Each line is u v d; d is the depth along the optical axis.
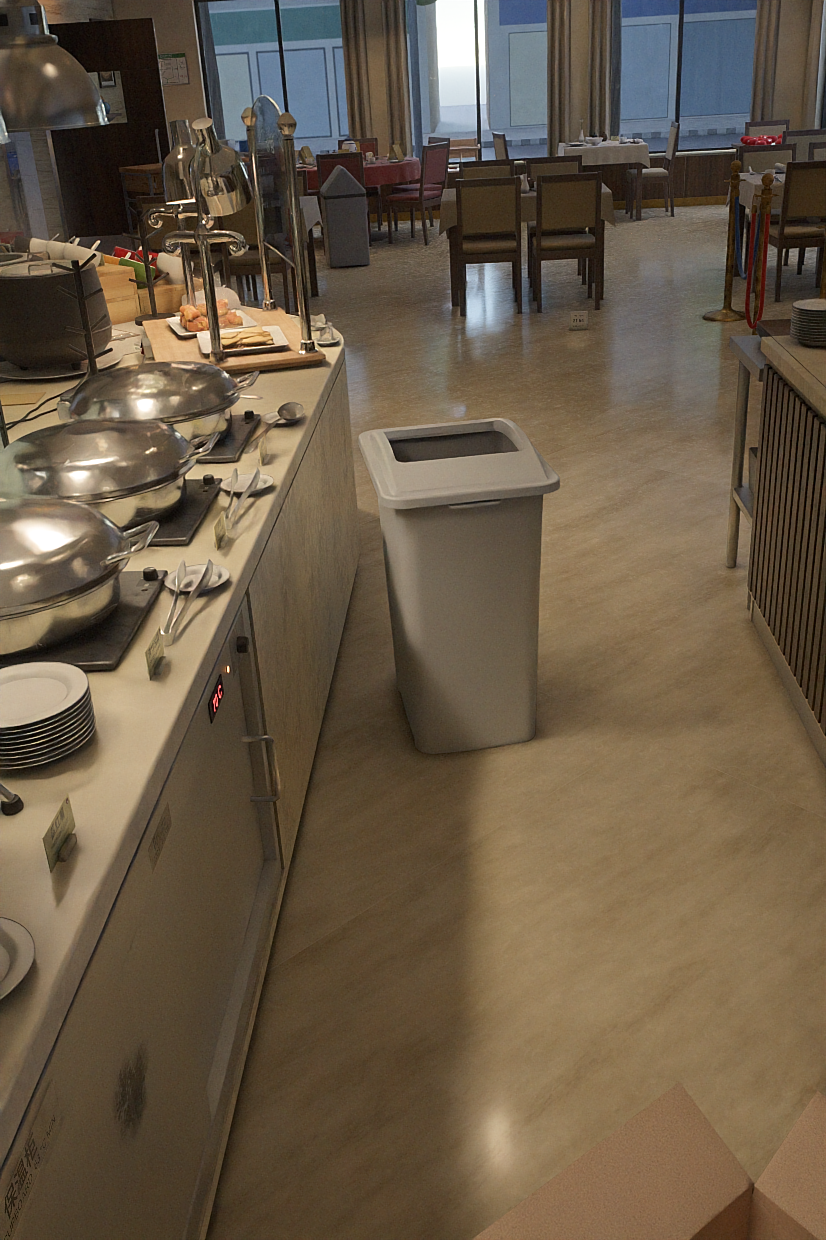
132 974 1.448
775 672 3.372
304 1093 2.084
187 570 2.096
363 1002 2.277
